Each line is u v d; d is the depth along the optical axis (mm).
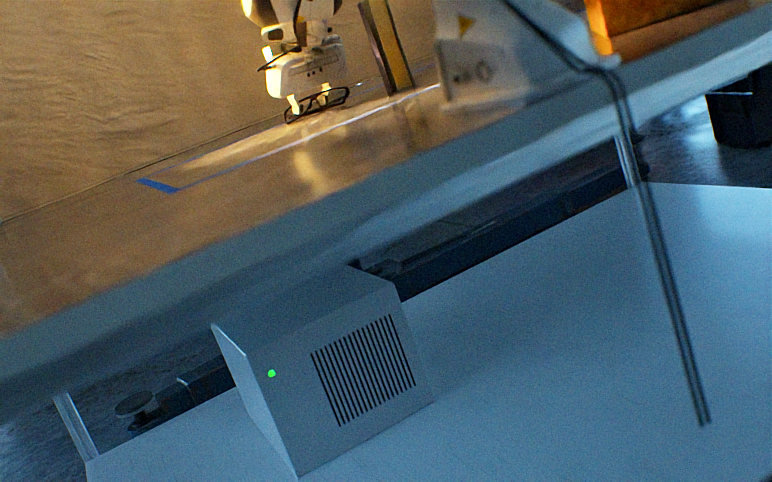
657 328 1520
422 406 1539
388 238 742
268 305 1623
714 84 884
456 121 851
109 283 659
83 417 2847
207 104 1944
